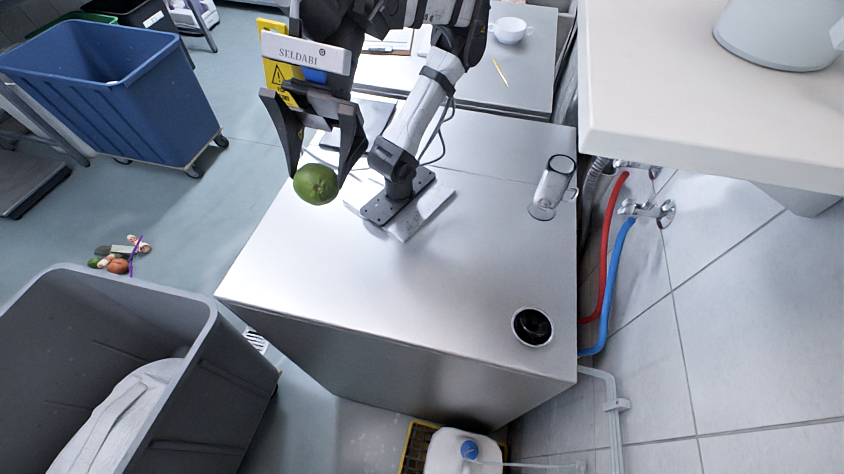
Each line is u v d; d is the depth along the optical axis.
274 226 0.755
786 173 0.190
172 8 3.140
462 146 0.910
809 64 0.236
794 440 0.305
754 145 0.188
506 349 0.614
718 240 0.450
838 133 0.195
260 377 1.276
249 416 1.261
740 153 0.187
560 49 1.823
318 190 0.457
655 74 0.226
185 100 1.998
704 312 0.448
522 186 0.834
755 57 0.240
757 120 0.201
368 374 0.941
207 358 0.947
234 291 0.668
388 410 1.515
